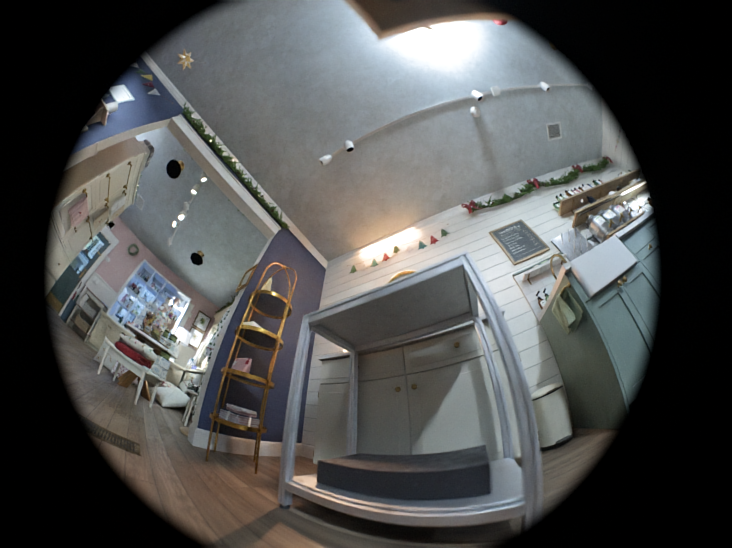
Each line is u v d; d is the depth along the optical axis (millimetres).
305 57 946
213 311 4115
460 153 1660
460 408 668
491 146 1499
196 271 3273
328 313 826
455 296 757
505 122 1215
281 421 1287
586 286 429
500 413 473
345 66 1054
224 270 3230
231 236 2638
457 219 2111
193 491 180
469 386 714
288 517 241
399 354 1050
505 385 605
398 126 1539
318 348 2035
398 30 97
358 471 385
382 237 2632
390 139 1657
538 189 1543
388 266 2277
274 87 1175
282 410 1358
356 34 749
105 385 411
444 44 706
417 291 736
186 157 1578
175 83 725
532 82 653
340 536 174
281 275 2053
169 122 915
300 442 1316
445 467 297
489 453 437
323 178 2027
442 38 651
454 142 1577
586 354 384
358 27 678
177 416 1037
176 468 250
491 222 1766
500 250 1509
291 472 419
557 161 1282
